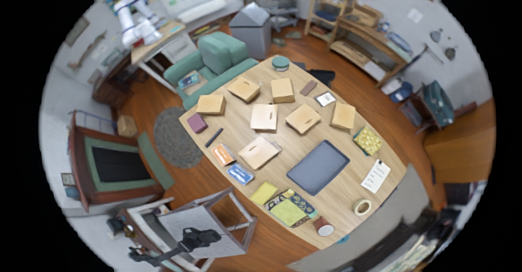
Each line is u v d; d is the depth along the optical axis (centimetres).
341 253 91.3
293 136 64.3
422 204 94.1
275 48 173.9
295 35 173.5
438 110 74.3
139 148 142.3
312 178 58.2
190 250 42.4
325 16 125.5
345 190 55.7
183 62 101.3
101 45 64.1
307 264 89.7
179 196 124.4
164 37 82.3
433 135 105.8
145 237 44.6
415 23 46.7
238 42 82.0
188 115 70.0
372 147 57.5
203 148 64.6
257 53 155.2
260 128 59.5
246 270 89.1
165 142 142.5
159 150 139.9
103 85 100.3
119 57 102.9
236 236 109.7
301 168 59.8
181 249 38.9
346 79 155.2
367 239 93.9
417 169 115.1
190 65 107.3
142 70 180.6
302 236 49.7
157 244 47.9
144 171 124.5
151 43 80.8
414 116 136.0
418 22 41.4
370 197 53.0
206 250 53.5
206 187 127.5
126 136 135.5
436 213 53.9
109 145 90.6
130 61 141.4
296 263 91.9
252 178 59.9
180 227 59.0
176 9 117.2
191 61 104.6
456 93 53.0
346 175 57.8
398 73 122.3
